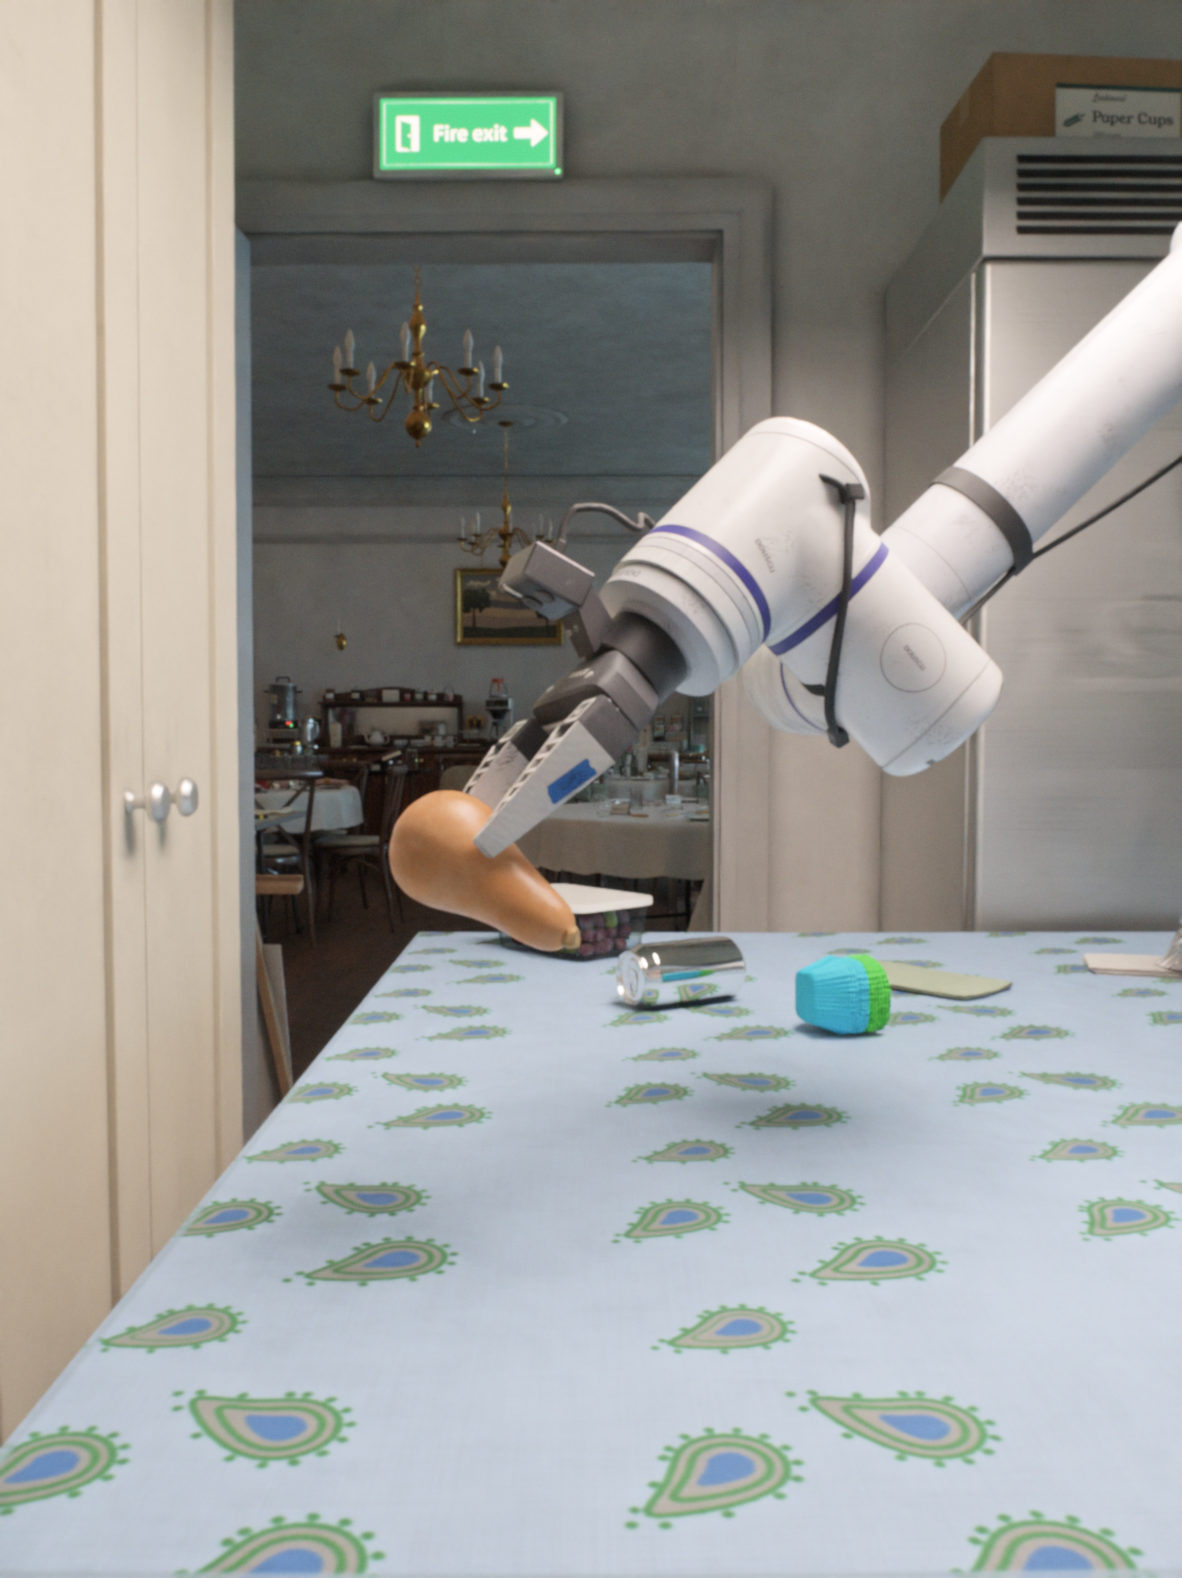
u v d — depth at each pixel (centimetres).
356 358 753.8
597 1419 54.5
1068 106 202.8
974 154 190.8
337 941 678.6
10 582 85.1
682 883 929.7
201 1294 66.4
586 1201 79.7
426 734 1132.5
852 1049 117.2
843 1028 120.8
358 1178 83.6
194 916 125.7
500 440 972.6
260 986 322.2
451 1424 54.1
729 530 79.4
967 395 195.1
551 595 77.3
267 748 1083.8
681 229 253.0
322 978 579.6
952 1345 61.0
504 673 1135.0
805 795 258.9
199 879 127.2
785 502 80.7
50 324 92.8
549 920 71.4
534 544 76.6
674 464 1061.6
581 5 252.4
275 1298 66.0
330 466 1070.8
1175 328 98.2
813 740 258.4
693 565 78.2
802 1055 115.1
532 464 1062.6
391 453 1019.5
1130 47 251.3
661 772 919.1
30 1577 44.0
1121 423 98.2
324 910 791.5
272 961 324.5
